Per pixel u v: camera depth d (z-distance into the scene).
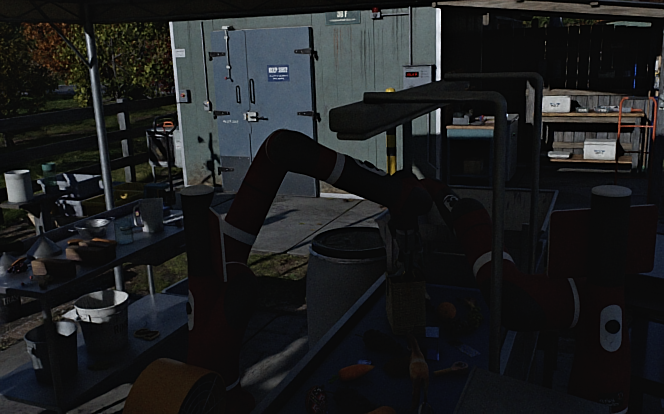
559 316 1.526
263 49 8.016
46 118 7.819
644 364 2.418
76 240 3.594
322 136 8.080
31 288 2.908
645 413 3.298
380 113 1.464
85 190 7.297
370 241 3.089
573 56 9.114
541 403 1.250
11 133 13.216
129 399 1.401
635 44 8.785
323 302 2.992
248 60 8.131
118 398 3.632
